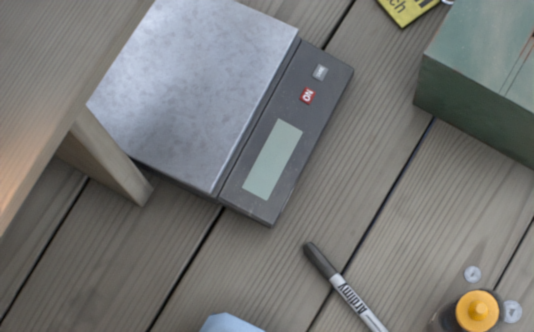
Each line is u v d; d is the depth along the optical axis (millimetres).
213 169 992
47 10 697
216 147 997
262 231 1039
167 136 999
